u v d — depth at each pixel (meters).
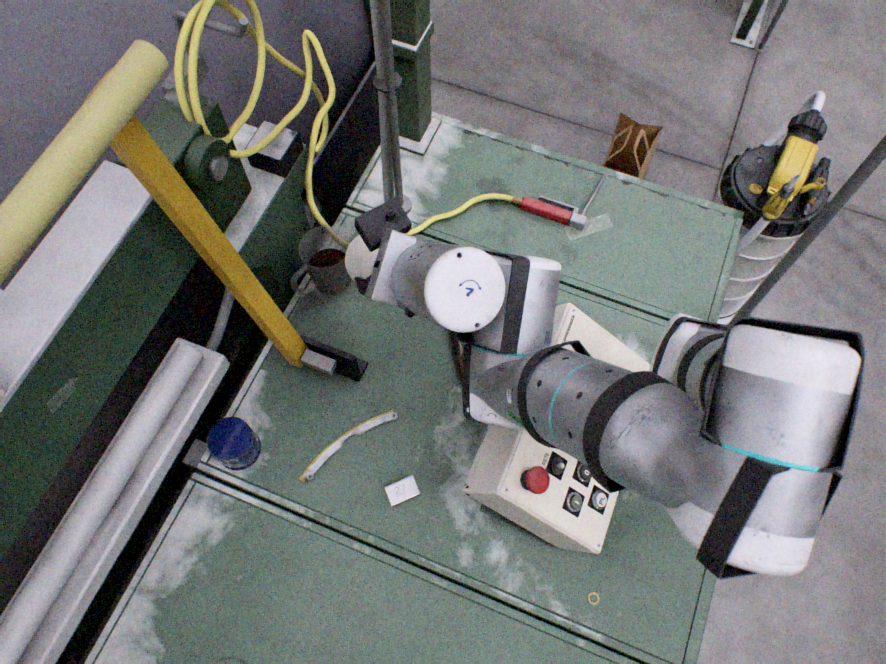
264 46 1.147
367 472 1.254
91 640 1.978
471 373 0.886
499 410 0.832
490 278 0.805
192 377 1.124
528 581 1.179
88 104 0.624
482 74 2.881
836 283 2.481
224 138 1.059
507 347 0.843
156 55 0.659
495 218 1.484
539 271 0.843
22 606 0.940
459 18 3.014
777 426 0.516
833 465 0.531
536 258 0.851
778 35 2.986
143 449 1.050
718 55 2.935
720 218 1.488
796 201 1.873
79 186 1.280
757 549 0.523
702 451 0.559
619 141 2.556
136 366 2.328
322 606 1.160
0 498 0.899
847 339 0.558
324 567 1.185
